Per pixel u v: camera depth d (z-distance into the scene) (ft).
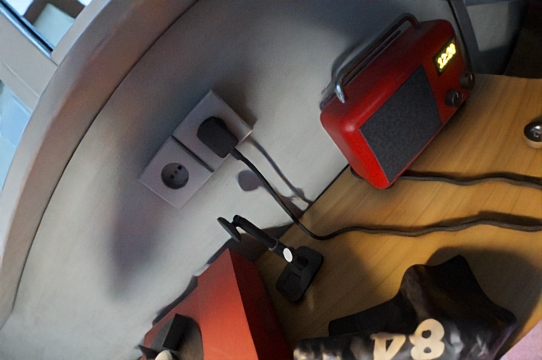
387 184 0.936
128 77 0.872
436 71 0.720
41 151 0.568
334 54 1.091
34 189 0.670
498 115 0.681
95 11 0.709
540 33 1.158
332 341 0.548
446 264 0.597
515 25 1.474
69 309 1.209
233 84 1.022
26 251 0.926
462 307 0.404
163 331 1.165
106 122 0.912
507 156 0.581
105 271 1.185
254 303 0.919
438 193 0.781
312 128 1.220
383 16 1.066
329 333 0.760
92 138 0.915
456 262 0.570
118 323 1.372
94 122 0.893
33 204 0.735
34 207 0.765
